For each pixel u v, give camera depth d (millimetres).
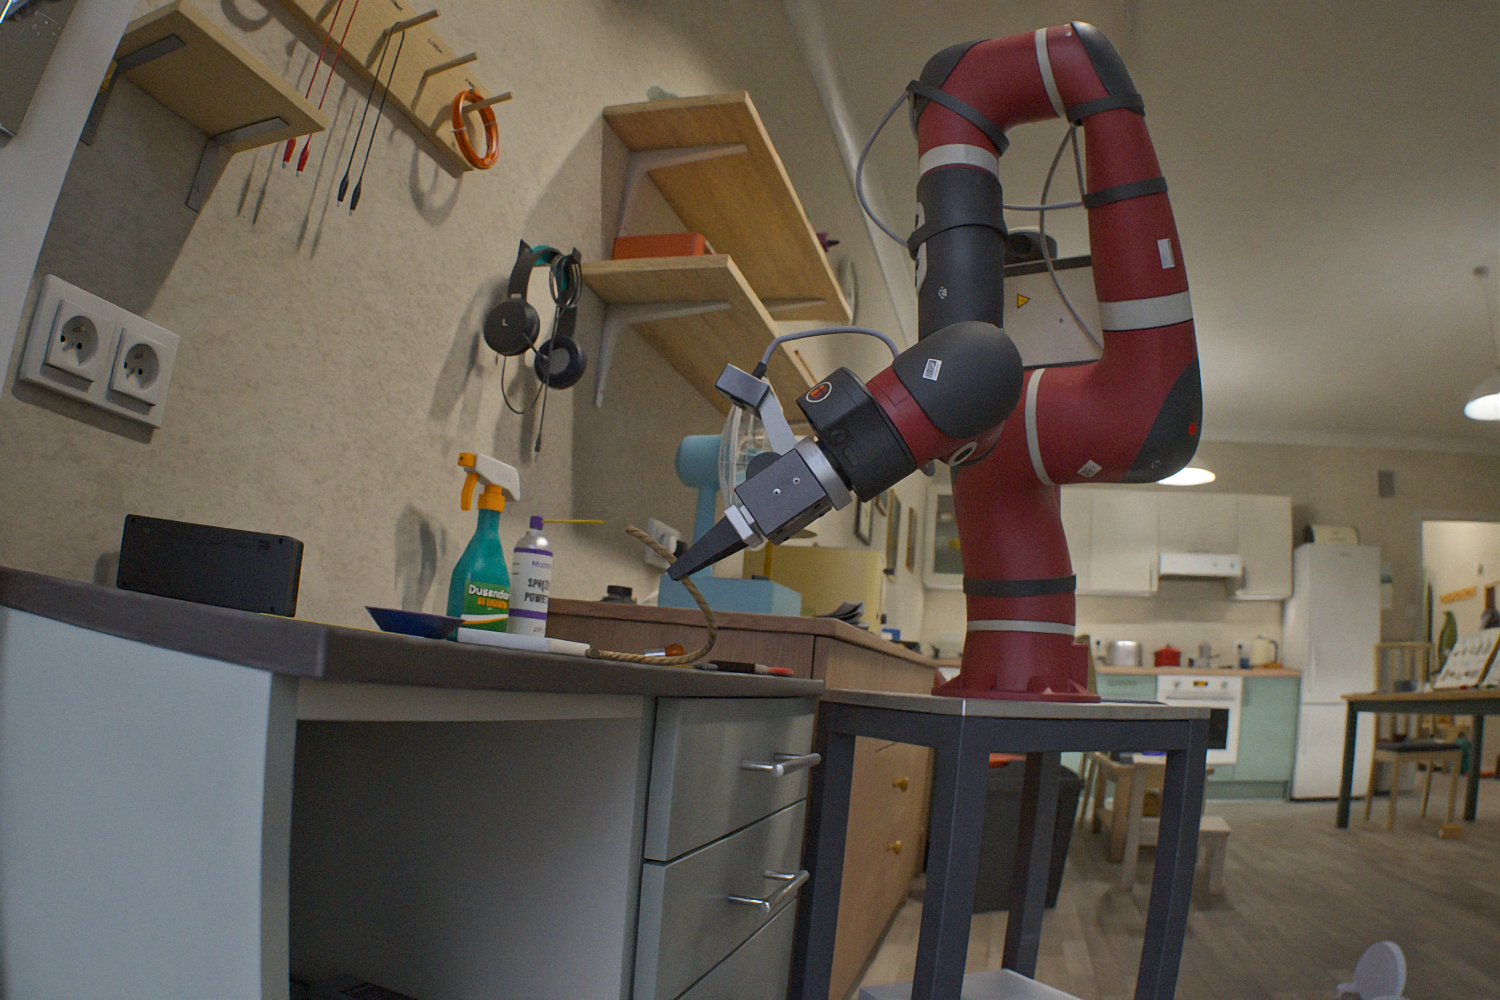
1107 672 5971
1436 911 2236
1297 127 2891
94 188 604
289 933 719
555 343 1324
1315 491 6335
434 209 1087
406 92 980
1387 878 2827
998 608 1088
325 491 929
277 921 309
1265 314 4550
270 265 825
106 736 339
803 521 794
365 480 994
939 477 7181
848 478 773
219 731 320
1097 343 1099
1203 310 4646
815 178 3089
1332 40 2371
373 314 991
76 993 322
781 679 951
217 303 761
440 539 1141
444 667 385
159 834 321
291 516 878
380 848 710
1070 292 1150
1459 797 4928
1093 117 891
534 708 519
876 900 1890
